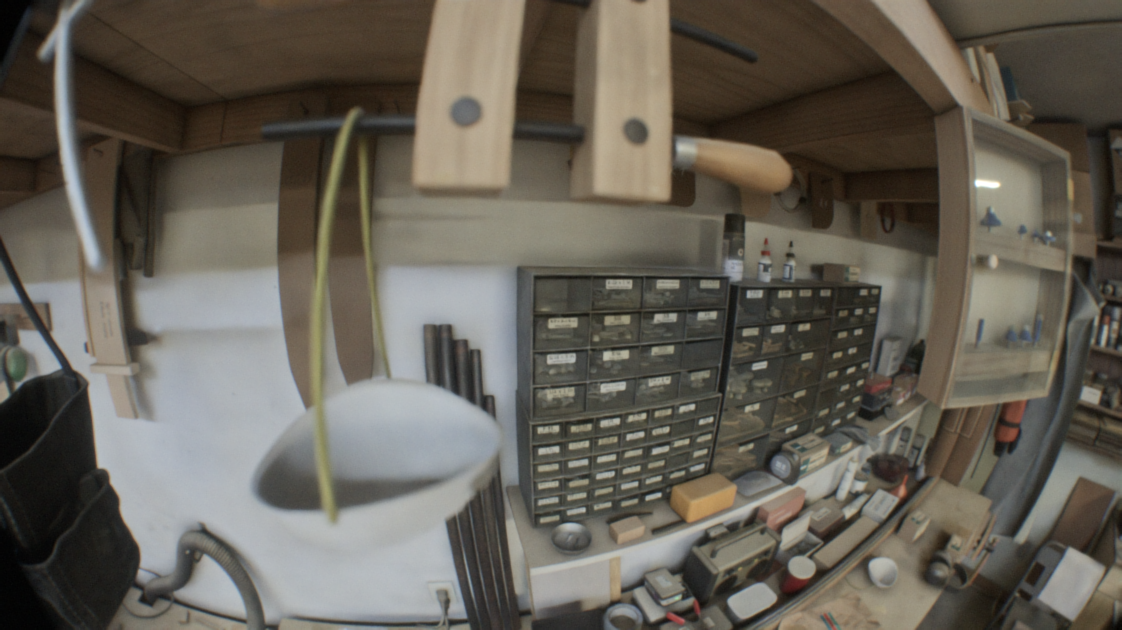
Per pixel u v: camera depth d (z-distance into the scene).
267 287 0.535
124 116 0.210
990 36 0.173
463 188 0.144
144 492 0.406
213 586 0.489
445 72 0.128
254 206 0.503
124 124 0.216
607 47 0.149
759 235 0.897
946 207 0.259
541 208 0.699
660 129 0.164
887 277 1.203
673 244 0.810
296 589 0.599
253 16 0.232
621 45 0.151
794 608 0.704
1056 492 0.635
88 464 0.107
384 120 0.135
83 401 0.121
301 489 0.140
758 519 1.008
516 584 0.821
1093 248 0.504
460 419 0.204
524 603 0.843
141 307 0.408
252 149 0.481
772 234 0.914
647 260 0.793
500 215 0.675
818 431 0.910
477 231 0.665
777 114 0.563
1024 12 0.106
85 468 0.100
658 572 0.888
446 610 0.703
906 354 1.407
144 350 0.418
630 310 0.634
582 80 0.170
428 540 0.717
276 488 0.120
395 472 0.188
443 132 0.133
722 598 0.849
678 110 0.680
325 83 0.471
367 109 0.514
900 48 0.174
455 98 0.132
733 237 0.752
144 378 0.419
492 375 0.716
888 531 0.904
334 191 0.113
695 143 0.184
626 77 0.155
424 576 0.726
